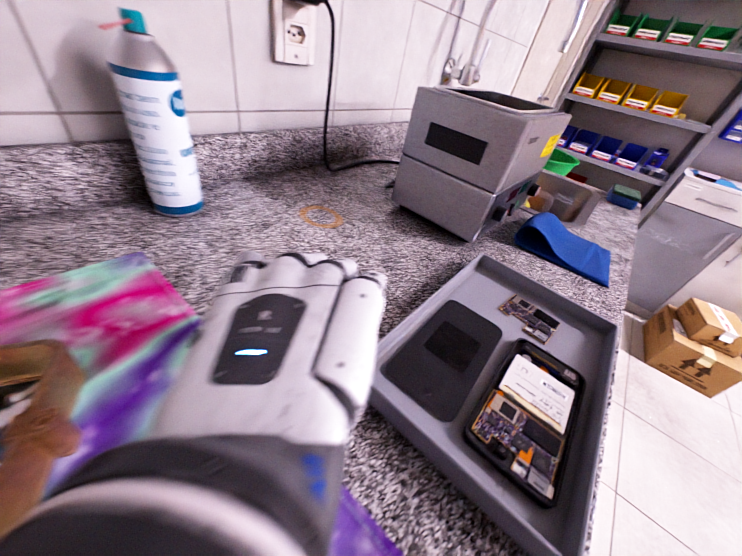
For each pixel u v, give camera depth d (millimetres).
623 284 467
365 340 111
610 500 1072
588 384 291
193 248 342
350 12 507
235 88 433
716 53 1397
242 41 409
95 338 236
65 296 261
